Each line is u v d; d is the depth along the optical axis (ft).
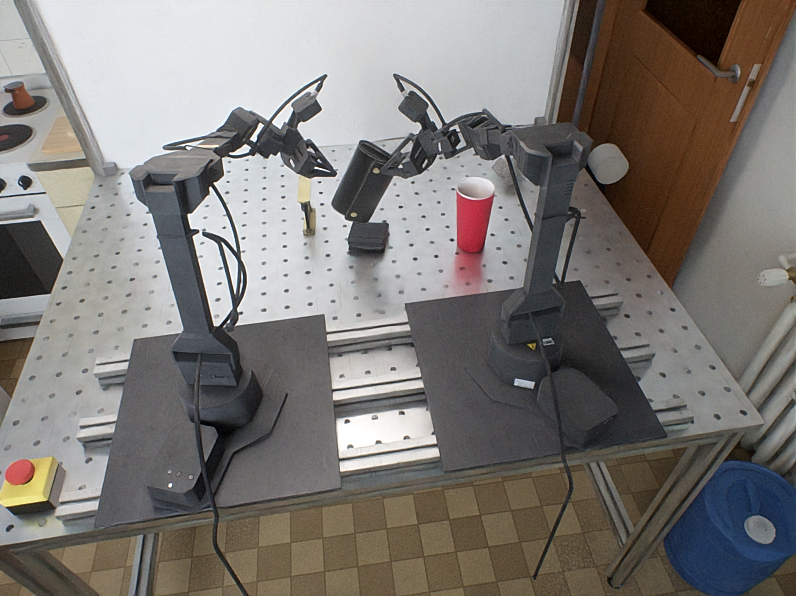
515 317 3.147
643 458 6.352
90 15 4.514
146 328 3.996
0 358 7.636
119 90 4.955
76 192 6.112
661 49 6.541
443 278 4.264
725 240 6.399
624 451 3.407
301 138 3.669
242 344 3.669
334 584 5.521
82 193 6.130
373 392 3.403
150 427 3.255
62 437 3.400
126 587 5.557
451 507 6.023
